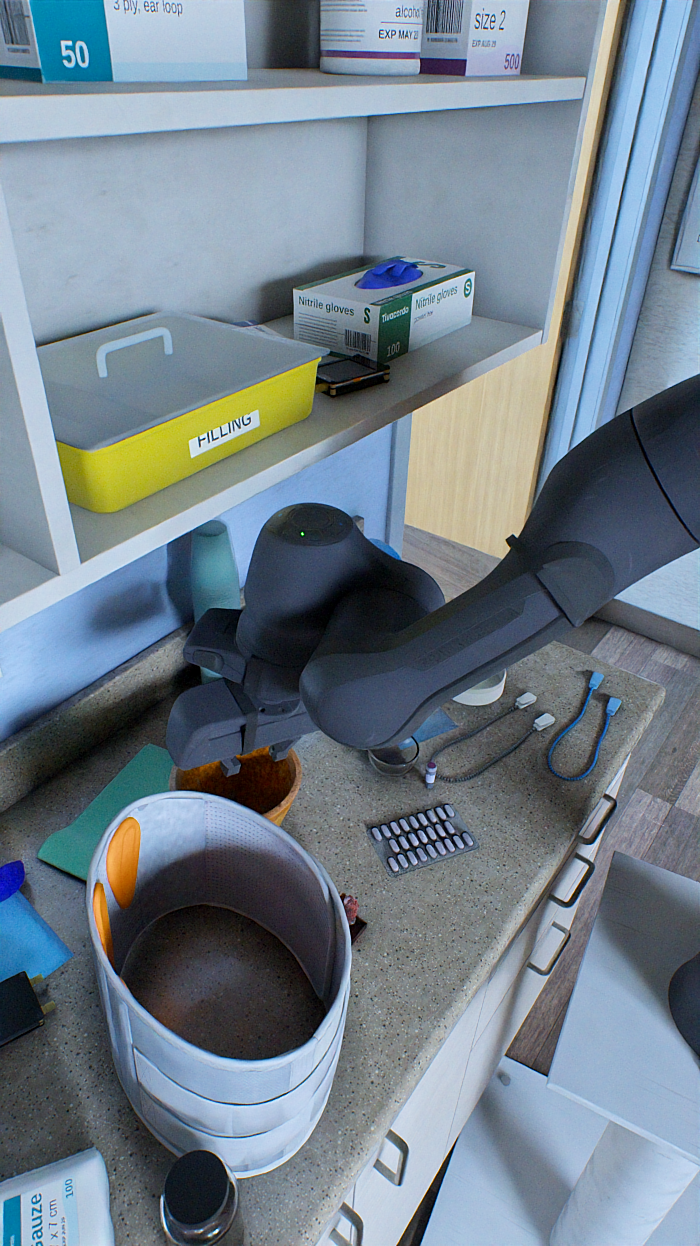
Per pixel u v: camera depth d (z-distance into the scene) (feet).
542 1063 5.435
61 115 1.423
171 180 2.819
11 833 3.218
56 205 2.512
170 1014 2.639
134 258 2.820
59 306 2.656
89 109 1.461
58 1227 2.031
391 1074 2.501
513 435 8.231
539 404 7.891
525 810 3.374
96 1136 2.344
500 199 3.331
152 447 2.057
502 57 2.863
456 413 8.509
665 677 8.789
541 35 2.956
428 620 1.867
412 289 3.099
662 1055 2.791
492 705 3.902
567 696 3.968
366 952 2.834
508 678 4.070
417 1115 3.227
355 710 1.938
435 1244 4.578
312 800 3.394
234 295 3.278
